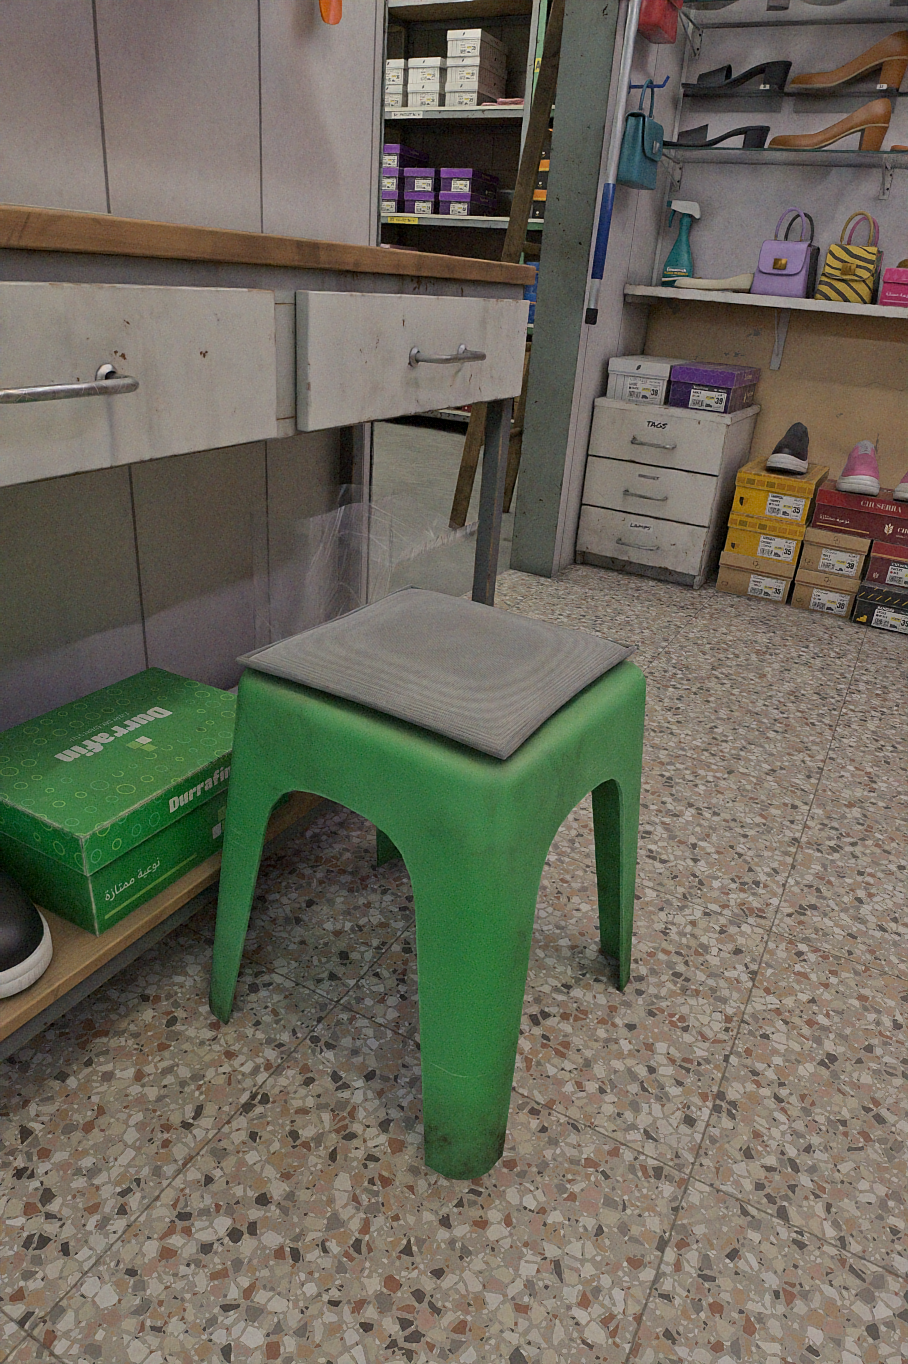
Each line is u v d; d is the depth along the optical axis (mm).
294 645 781
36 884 819
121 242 592
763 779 1474
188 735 915
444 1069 743
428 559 2480
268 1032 913
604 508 2437
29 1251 690
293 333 790
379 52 1219
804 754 1567
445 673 735
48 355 561
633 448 2332
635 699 825
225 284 702
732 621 2188
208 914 1072
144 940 837
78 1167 759
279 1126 813
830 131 2027
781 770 1507
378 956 1028
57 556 975
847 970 1060
